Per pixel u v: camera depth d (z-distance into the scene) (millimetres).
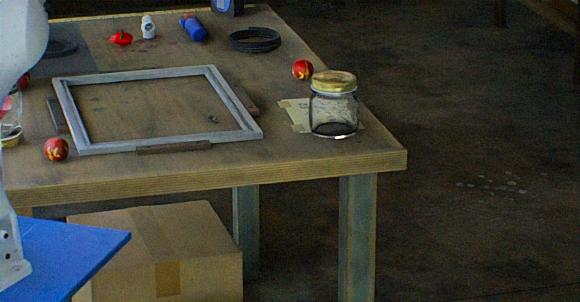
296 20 6211
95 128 2519
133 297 2899
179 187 2342
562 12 5668
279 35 2942
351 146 2435
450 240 4158
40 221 2189
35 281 2002
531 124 5032
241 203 3314
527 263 4015
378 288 3881
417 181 4564
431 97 5294
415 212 4343
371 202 2471
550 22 6183
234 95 2641
